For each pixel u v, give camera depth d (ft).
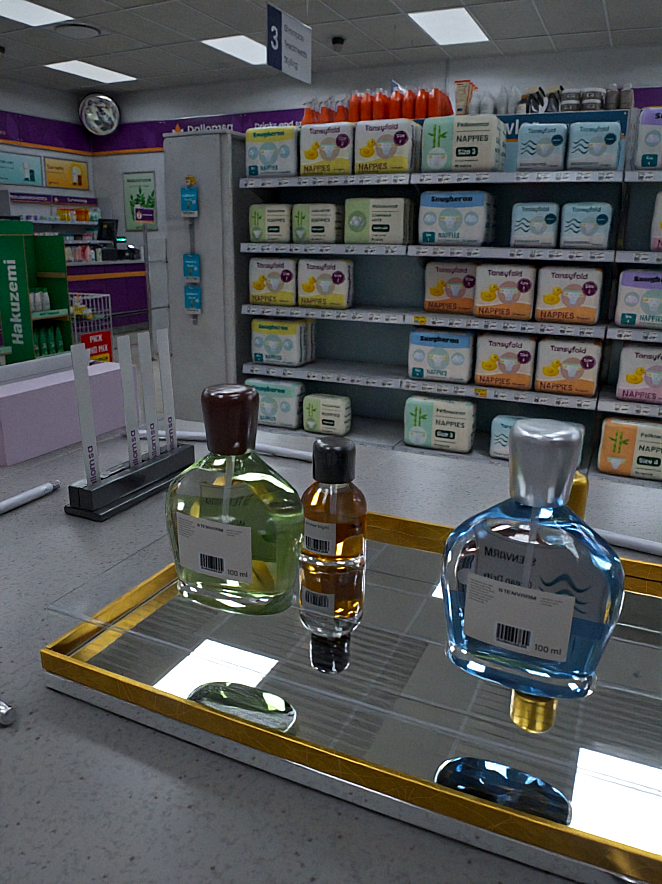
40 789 0.952
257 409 1.088
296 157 10.681
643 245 9.927
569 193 10.175
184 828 0.895
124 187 33.973
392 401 12.304
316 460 1.492
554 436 0.850
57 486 2.098
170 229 11.563
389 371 11.451
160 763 1.010
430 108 11.105
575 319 9.483
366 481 2.226
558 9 19.996
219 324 11.633
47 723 1.088
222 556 1.094
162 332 2.145
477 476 2.286
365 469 2.343
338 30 22.681
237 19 21.600
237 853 0.858
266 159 10.828
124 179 33.849
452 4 19.900
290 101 29.171
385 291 11.826
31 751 1.025
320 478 1.494
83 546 1.728
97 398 2.678
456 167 9.634
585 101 10.074
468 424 10.298
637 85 23.558
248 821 0.909
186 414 12.437
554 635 0.885
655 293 8.945
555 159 9.055
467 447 10.407
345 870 0.836
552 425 0.888
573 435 0.857
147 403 2.111
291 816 0.918
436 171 9.784
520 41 23.440
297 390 11.479
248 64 27.330
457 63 25.922
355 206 10.411
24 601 1.459
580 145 8.871
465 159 9.546
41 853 0.848
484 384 10.294
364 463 2.406
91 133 33.938
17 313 14.805
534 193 10.387
